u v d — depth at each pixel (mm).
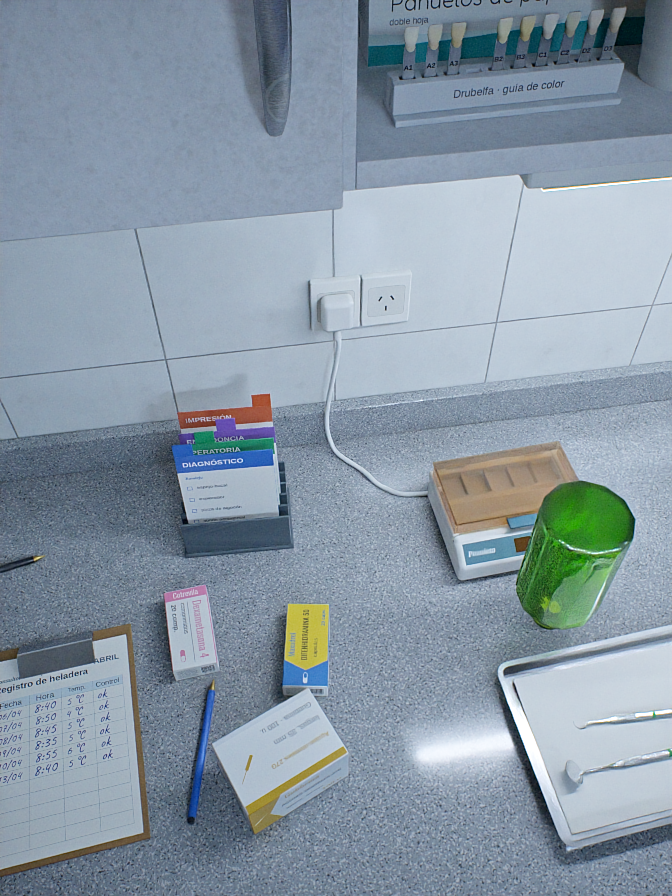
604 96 486
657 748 800
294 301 901
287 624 866
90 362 923
